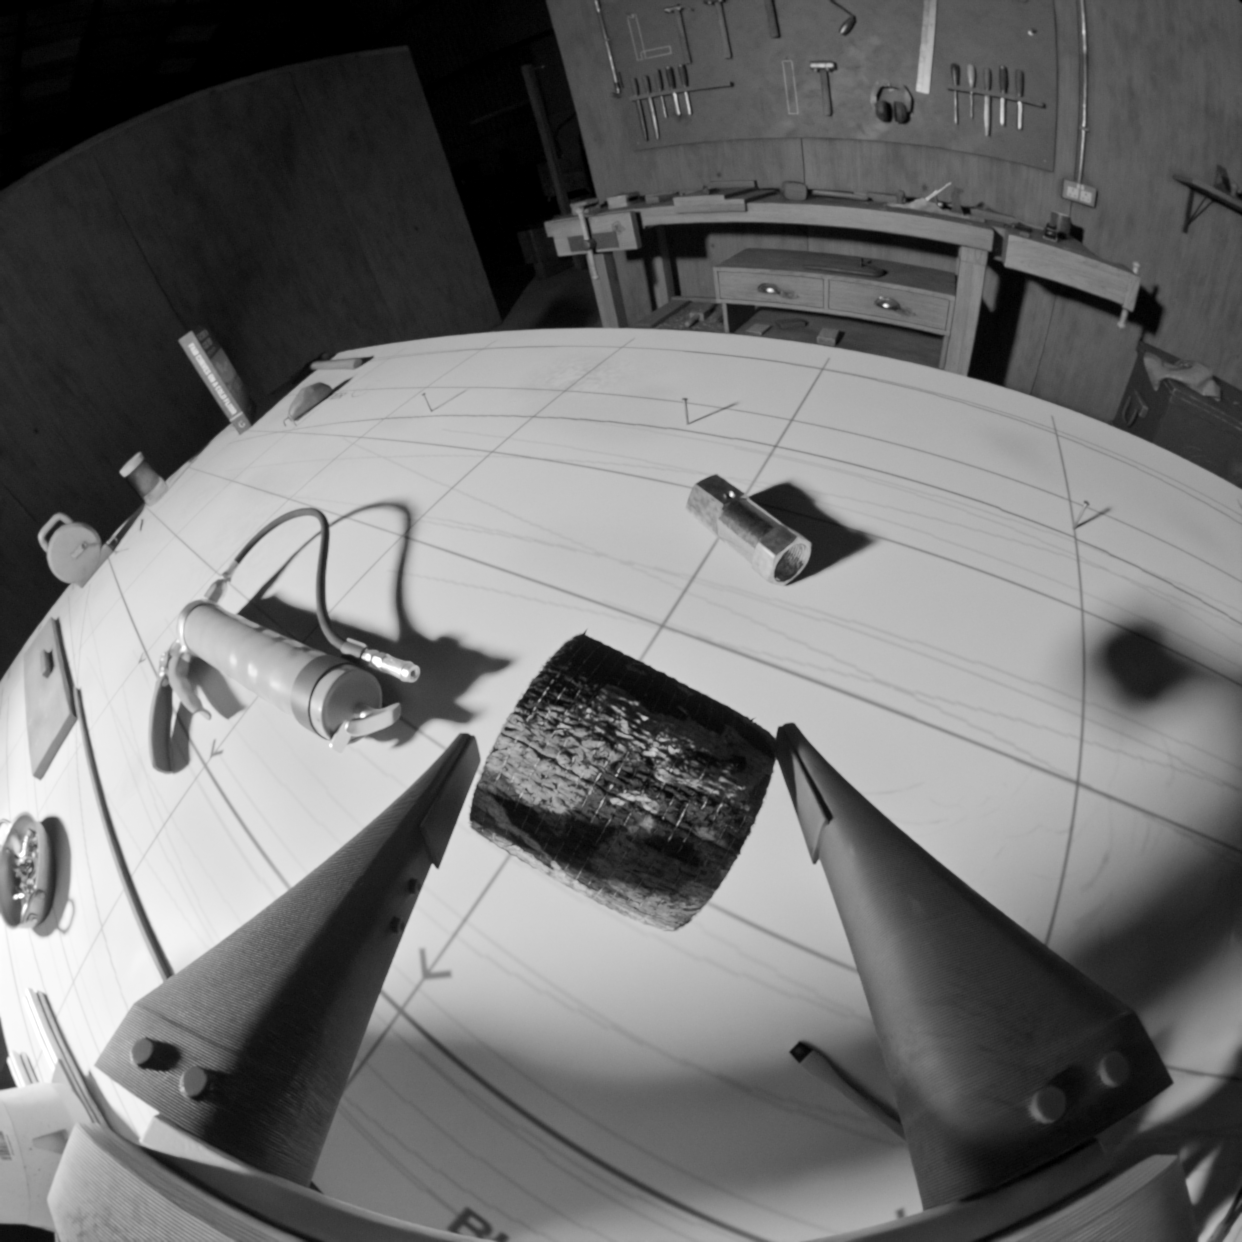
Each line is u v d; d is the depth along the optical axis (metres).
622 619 0.357
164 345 1.640
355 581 0.456
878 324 1.821
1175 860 0.158
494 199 5.598
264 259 1.854
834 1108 0.155
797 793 0.089
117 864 0.300
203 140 1.176
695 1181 0.146
